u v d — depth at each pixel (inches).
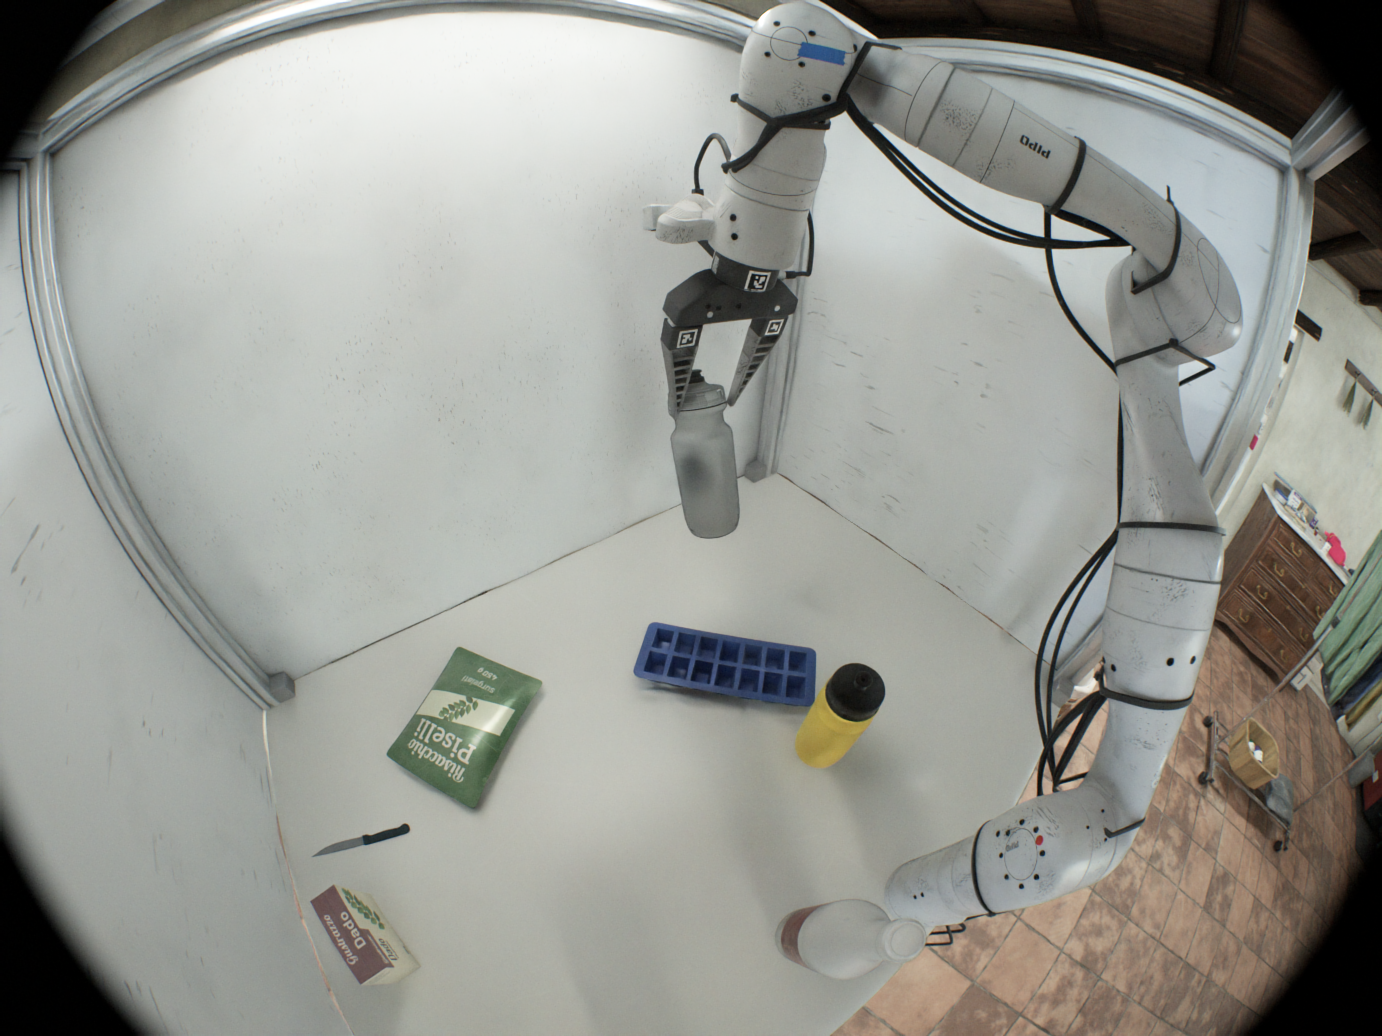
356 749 18.74
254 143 7.89
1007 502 25.14
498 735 20.20
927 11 33.44
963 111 6.23
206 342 10.90
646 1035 9.36
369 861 13.77
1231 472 10.77
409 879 13.72
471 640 26.34
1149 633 6.56
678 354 15.54
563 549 32.84
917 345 26.69
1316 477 28.66
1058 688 21.74
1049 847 6.93
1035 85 11.89
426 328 18.81
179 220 7.03
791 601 30.44
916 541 32.61
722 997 11.11
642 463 33.66
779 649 25.84
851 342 31.11
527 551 30.45
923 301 24.95
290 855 12.10
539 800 18.72
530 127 16.07
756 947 13.18
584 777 20.06
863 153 22.94
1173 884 19.17
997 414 23.78
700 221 11.84
